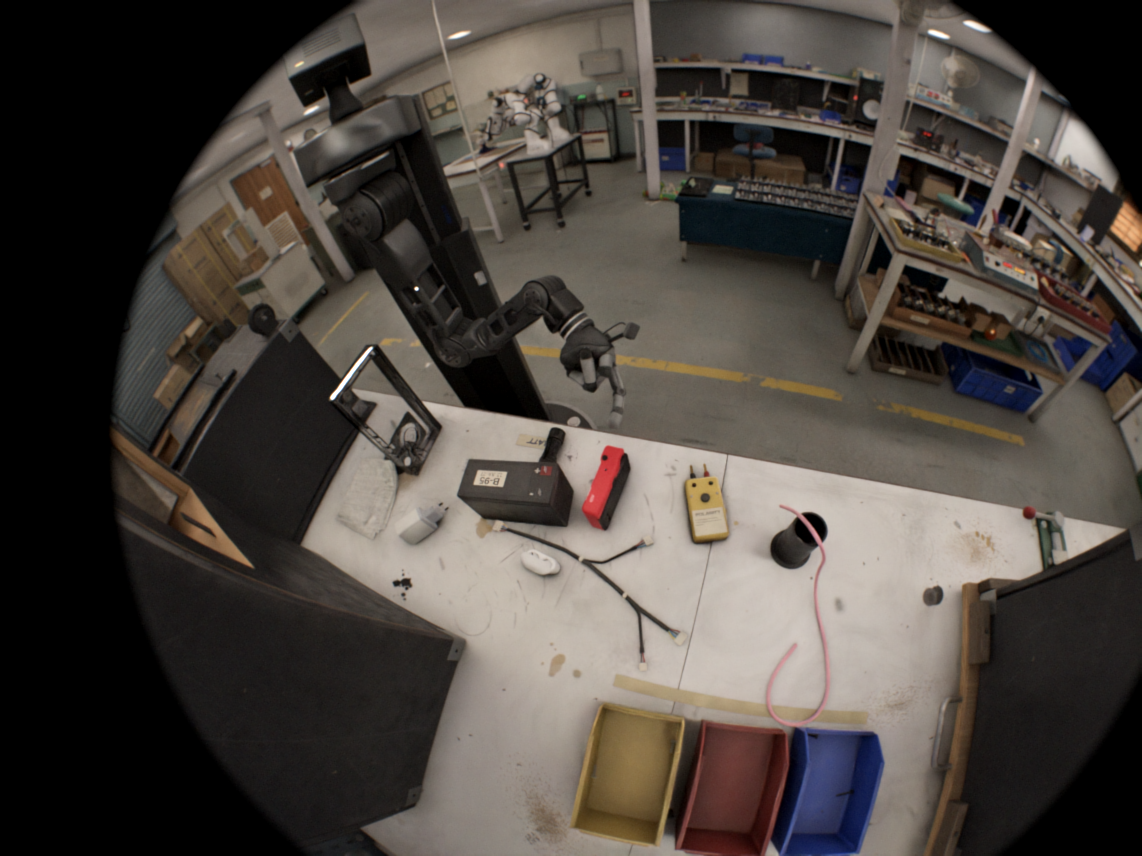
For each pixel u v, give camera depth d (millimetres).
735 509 556
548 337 2016
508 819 313
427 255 544
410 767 311
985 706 276
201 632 106
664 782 346
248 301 2362
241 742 108
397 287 541
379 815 234
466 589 504
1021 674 242
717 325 1982
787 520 539
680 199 1971
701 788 338
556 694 420
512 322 626
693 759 352
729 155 3502
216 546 211
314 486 592
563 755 372
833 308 2051
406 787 294
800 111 3121
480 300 809
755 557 513
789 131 3404
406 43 1697
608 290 2235
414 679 344
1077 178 1518
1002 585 355
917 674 387
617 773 355
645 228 2741
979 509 510
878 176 1397
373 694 274
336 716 218
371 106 289
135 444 159
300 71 162
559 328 591
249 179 2286
